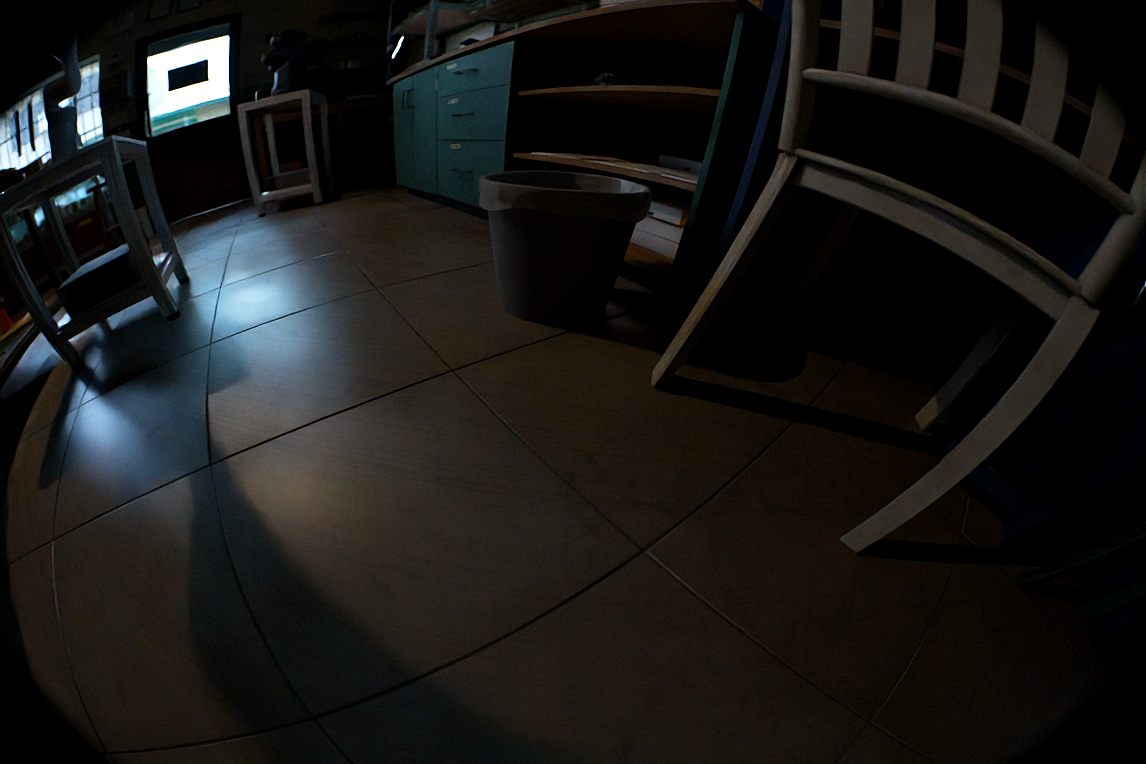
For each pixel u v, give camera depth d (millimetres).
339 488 379
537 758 171
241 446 398
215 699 136
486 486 409
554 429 488
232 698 147
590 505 404
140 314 645
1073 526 306
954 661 190
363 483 390
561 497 407
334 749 140
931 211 201
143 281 517
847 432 529
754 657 258
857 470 463
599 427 498
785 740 169
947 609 260
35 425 284
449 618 283
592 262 575
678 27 402
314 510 350
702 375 608
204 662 167
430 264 879
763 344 714
